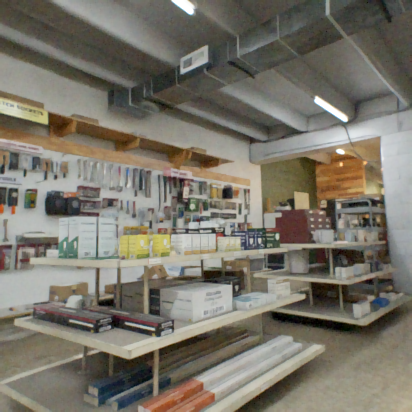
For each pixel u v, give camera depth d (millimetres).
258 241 2347
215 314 1856
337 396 1999
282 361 2111
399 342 2972
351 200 5340
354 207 5390
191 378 1718
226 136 6637
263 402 1924
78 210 3964
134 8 3425
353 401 1948
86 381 1915
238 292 2433
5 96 3522
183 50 3984
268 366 1998
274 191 7899
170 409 1505
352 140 5879
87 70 4012
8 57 3801
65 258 1806
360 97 5693
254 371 1891
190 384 1653
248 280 2431
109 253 1854
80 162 4223
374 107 5748
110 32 3310
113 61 4243
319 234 3436
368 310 3325
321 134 6231
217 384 1727
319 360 2530
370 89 5409
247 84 4960
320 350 2339
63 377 1989
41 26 3632
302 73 4445
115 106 4359
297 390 2063
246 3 3380
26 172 3697
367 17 2777
